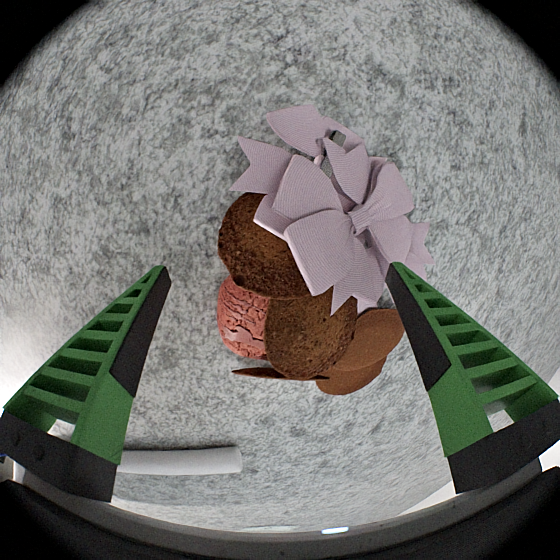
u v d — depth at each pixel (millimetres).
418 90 111
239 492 302
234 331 133
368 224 107
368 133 122
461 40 90
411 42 94
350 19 87
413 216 148
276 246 114
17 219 105
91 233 123
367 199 107
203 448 229
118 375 56
